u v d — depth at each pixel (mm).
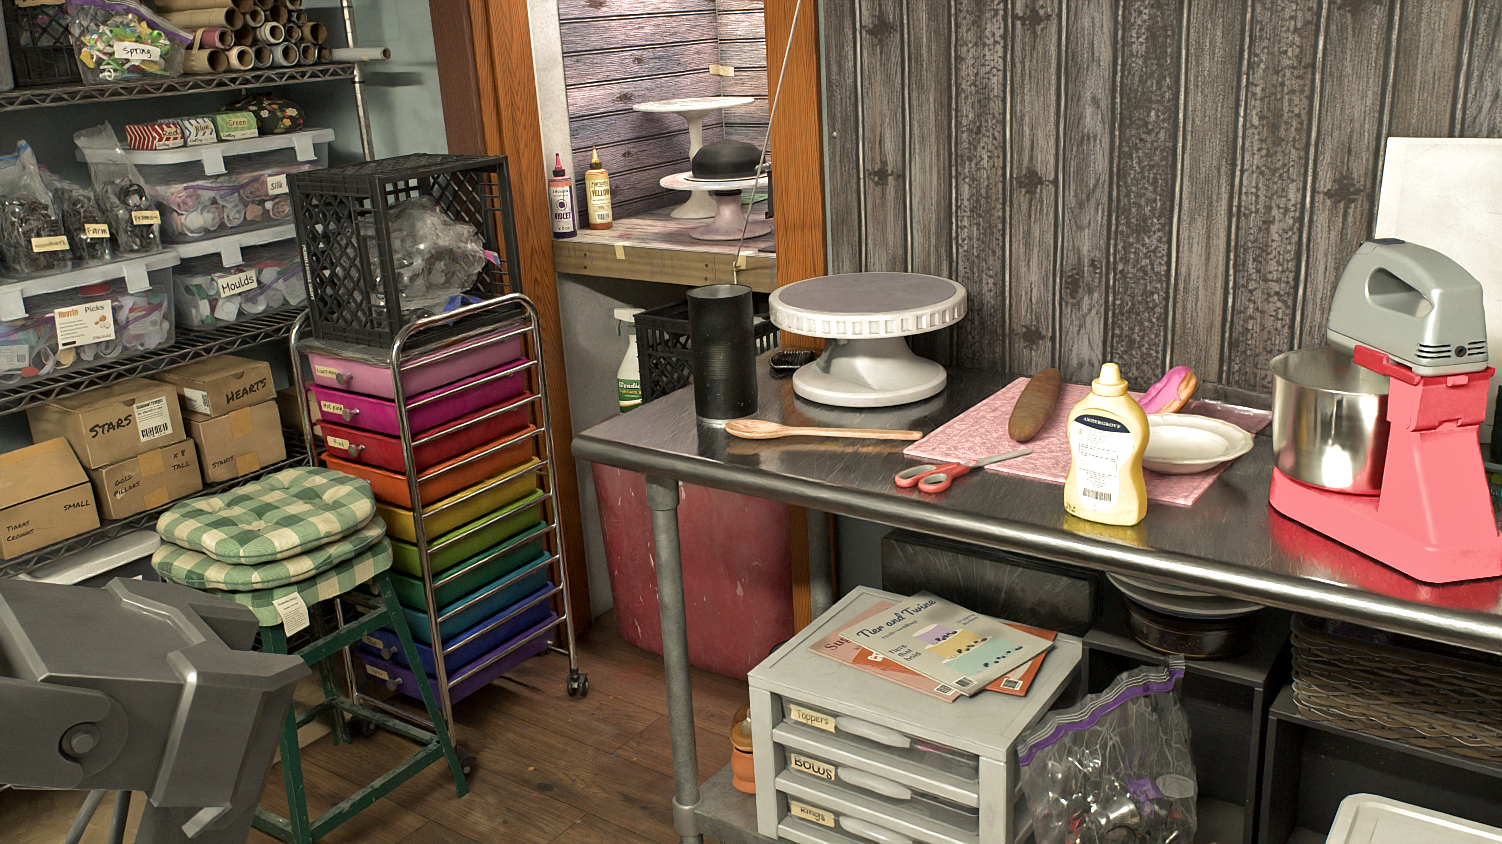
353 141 2989
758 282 2619
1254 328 1888
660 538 1970
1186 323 1947
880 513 1626
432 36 2734
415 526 2444
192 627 407
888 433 1819
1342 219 1774
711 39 3356
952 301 1948
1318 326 1833
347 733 2769
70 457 2341
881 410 1967
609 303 3170
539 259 2906
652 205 3252
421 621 2558
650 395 2917
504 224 2581
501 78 2722
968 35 2019
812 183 2254
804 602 2551
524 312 2627
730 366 1920
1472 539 1311
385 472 2475
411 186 2681
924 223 2162
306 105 3053
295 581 2197
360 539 2291
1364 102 1716
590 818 2474
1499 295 1654
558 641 3143
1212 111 1835
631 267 2813
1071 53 1930
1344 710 1674
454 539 2536
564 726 2799
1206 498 1563
